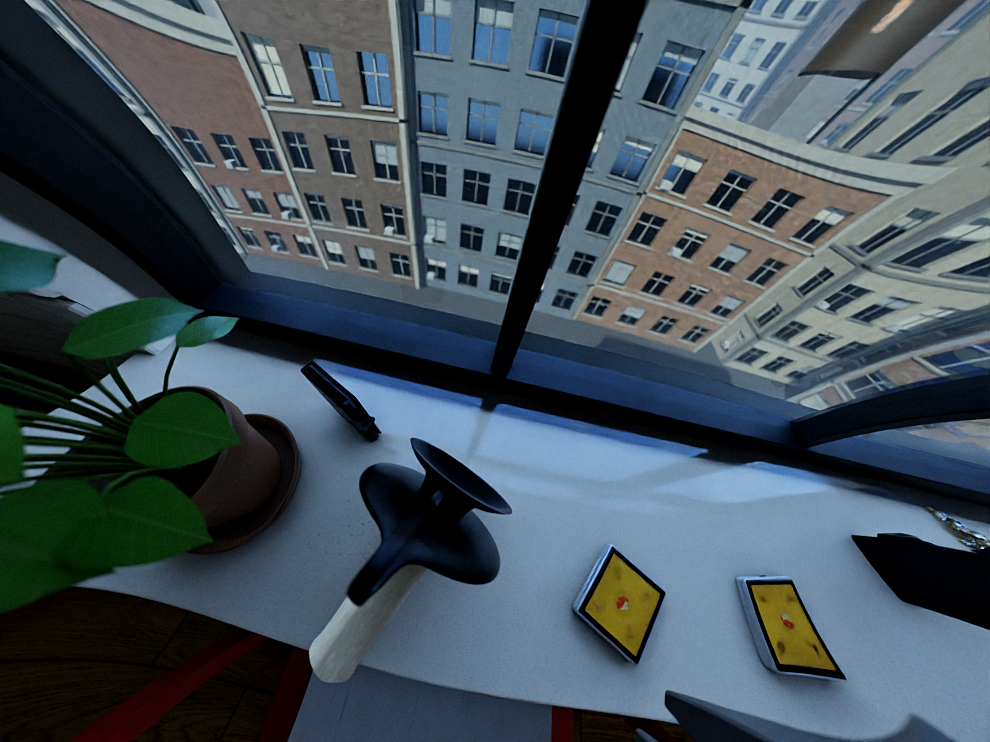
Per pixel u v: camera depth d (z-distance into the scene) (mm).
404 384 328
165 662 590
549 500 273
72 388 851
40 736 539
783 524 284
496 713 446
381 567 97
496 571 164
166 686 250
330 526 230
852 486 330
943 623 247
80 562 81
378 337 322
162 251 255
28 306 234
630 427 338
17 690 565
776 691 195
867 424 257
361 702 428
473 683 180
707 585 239
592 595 217
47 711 552
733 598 233
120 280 245
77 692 563
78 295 221
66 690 564
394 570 118
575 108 109
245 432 184
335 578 207
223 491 159
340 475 257
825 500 311
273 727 446
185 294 293
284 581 199
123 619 621
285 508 229
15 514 83
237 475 169
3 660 585
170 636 614
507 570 231
